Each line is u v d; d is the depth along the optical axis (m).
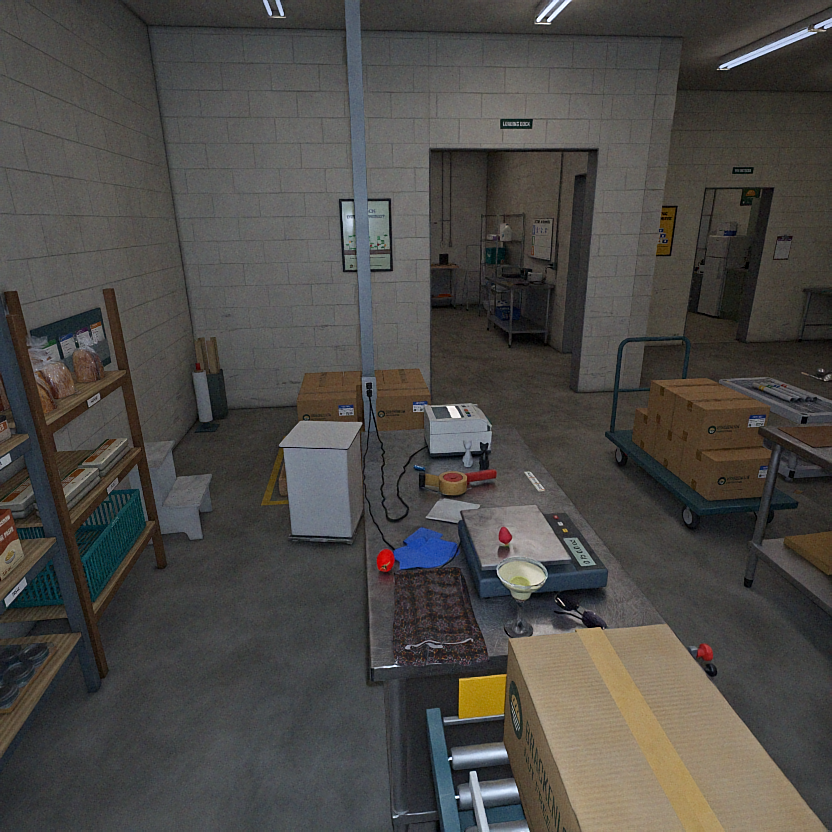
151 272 4.233
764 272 7.769
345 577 2.870
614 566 1.609
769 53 5.377
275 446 4.566
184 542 3.205
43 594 2.207
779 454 2.503
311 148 4.817
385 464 2.306
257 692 2.173
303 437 3.089
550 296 7.953
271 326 5.279
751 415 3.169
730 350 7.636
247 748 1.942
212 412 5.184
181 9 4.076
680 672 0.909
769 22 4.518
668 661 0.932
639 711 0.838
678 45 4.878
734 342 8.120
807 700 2.104
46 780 1.840
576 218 7.022
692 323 9.620
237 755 1.917
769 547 2.646
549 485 2.104
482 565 1.441
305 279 5.173
